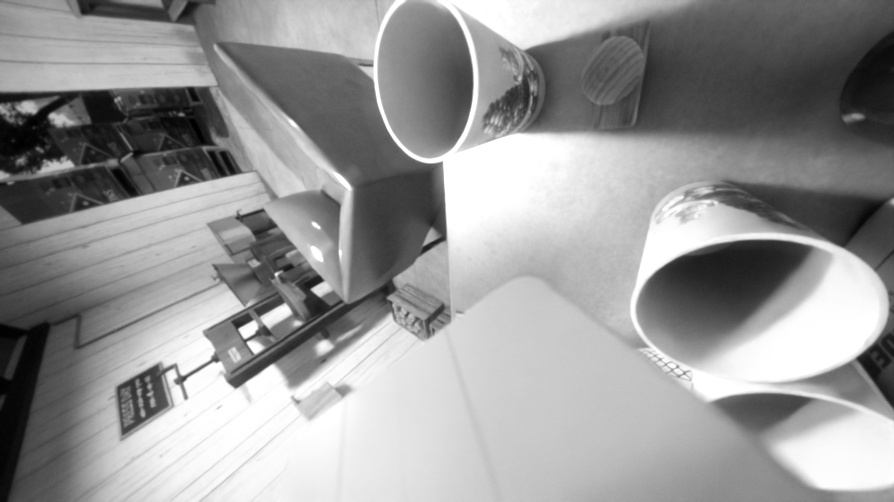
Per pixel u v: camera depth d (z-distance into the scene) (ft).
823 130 0.387
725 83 0.438
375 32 3.440
